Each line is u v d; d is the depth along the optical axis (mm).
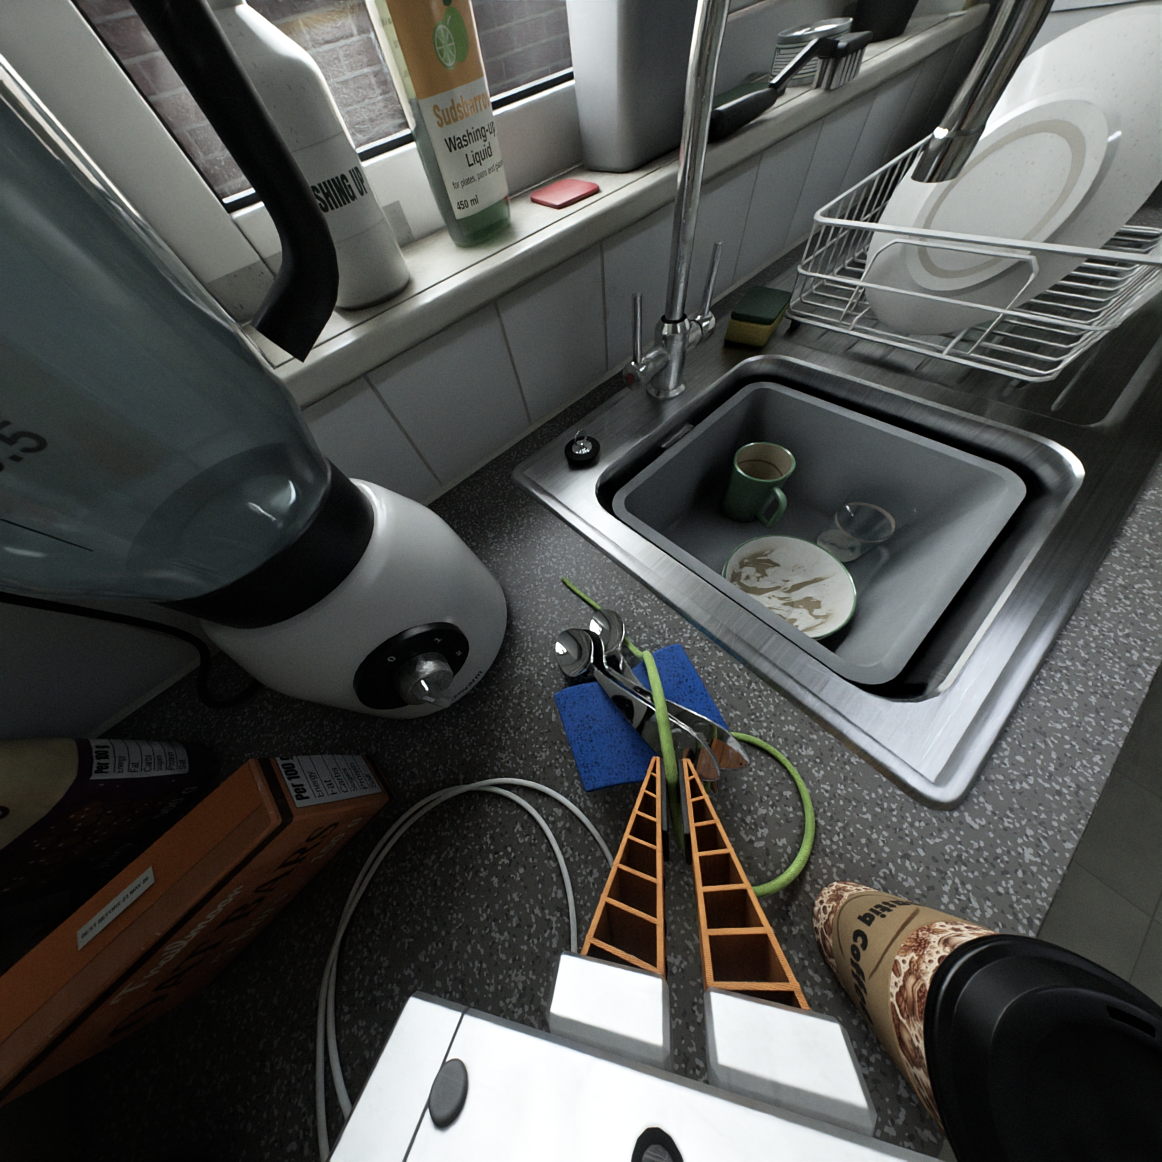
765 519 479
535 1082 52
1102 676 226
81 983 144
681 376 412
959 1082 95
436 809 244
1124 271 400
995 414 342
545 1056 54
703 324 391
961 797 204
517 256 287
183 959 171
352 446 310
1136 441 304
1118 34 253
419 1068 55
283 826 169
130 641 288
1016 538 302
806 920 191
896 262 372
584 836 224
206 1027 205
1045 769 207
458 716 274
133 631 285
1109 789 851
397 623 184
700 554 502
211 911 166
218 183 1433
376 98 1569
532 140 352
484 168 280
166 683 327
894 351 420
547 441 425
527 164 361
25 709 268
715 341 474
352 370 258
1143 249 412
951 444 370
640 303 317
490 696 279
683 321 359
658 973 72
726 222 448
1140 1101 88
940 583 295
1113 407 332
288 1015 203
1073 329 393
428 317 270
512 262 287
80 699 289
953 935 121
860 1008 145
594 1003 68
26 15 180
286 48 187
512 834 230
